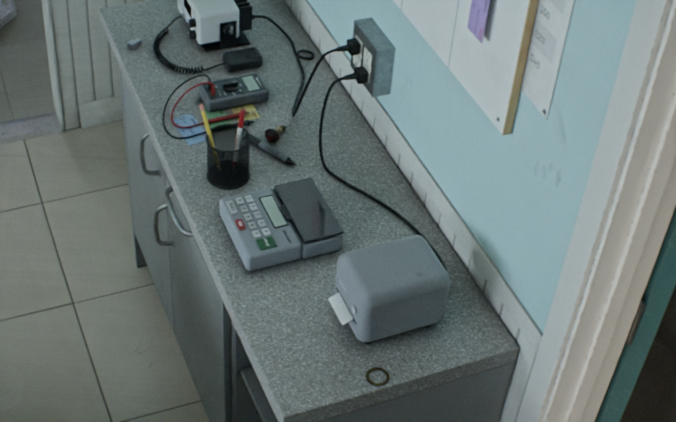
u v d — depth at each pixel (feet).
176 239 8.294
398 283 6.021
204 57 8.205
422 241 6.286
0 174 11.521
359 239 6.870
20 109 12.368
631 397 9.870
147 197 9.134
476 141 6.265
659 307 5.843
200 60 8.174
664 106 4.715
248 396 7.920
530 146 5.697
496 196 6.184
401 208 7.109
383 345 6.243
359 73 7.163
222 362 7.695
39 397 9.407
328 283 6.572
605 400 6.410
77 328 10.028
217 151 7.231
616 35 4.754
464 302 6.533
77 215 11.143
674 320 10.621
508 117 5.745
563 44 5.163
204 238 6.780
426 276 6.075
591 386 6.084
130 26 8.457
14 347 9.797
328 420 6.011
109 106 12.143
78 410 9.342
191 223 6.942
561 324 5.726
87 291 10.384
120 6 8.662
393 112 7.301
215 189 7.121
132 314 10.209
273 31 8.524
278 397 5.916
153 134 7.517
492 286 6.432
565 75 5.224
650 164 4.958
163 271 9.202
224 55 8.096
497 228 6.260
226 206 6.788
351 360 6.145
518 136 5.793
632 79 4.658
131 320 10.153
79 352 9.820
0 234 10.855
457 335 6.336
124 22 8.494
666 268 5.615
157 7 8.681
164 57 8.103
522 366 6.350
